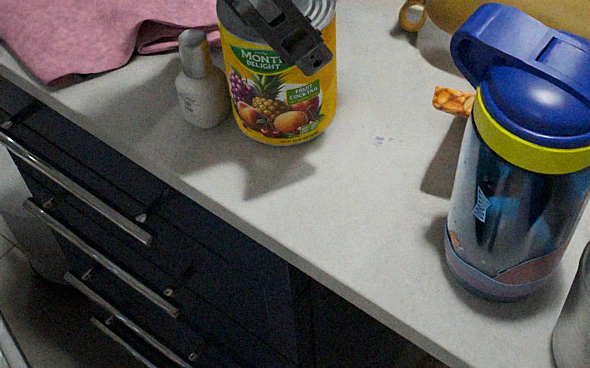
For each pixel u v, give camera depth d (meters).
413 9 0.616
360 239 0.457
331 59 0.454
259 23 0.366
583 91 0.311
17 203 1.015
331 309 0.674
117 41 0.544
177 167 0.487
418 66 0.569
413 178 0.493
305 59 0.429
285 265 0.533
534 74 0.319
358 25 0.598
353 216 0.468
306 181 0.485
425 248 0.455
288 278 0.546
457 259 0.417
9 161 1.052
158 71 0.547
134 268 0.810
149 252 0.713
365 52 0.576
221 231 0.565
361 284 0.435
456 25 0.525
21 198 1.017
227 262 0.603
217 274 0.636
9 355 0.988
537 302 0.434
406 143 0.514
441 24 0.534
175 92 0.534
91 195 0.562
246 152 0.499
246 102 0.480
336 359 0.770
